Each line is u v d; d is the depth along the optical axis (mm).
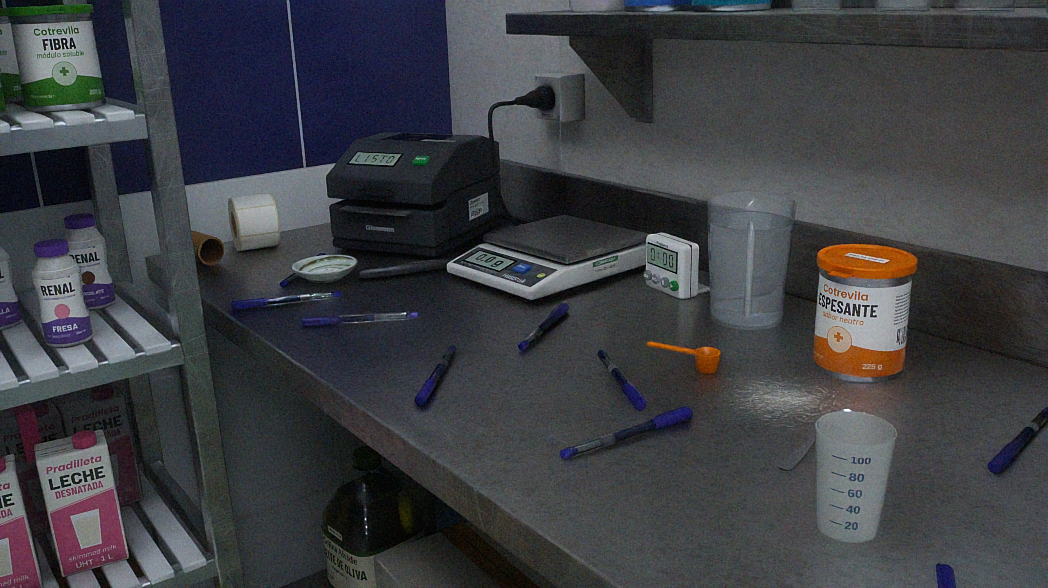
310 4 1640
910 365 1001
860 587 637
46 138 1060
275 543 1852
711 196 1354
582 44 1317
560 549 697
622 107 1395
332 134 1723
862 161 1141
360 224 1495
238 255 1523
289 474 1835
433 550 1534
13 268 1447
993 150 1007
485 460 830
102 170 1441
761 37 993
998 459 775
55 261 1168
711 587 644
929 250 1067
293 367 1074
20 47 1106
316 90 1684
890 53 1080
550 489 778
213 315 1287
